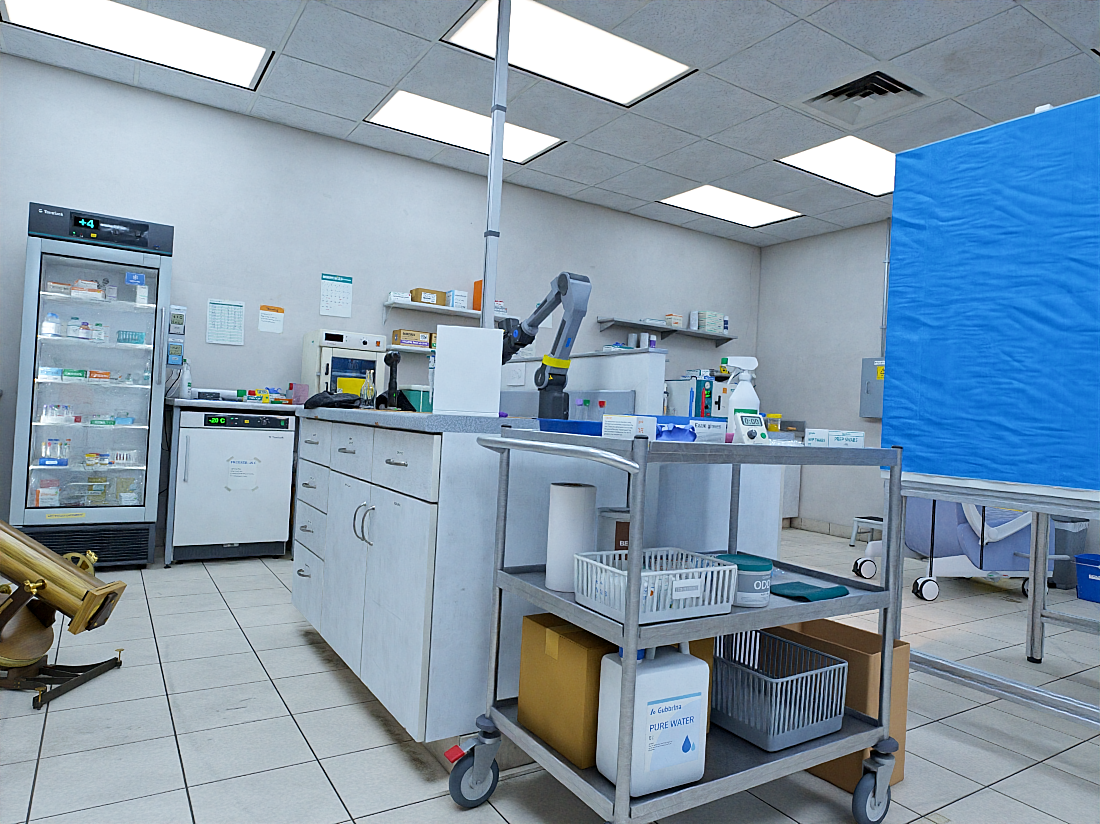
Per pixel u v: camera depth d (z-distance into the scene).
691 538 2.130
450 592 1.723
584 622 1.347
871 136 4.303
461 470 1.732
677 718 1.335
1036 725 2.277
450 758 1.587
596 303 6.003
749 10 3.073
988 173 2.106
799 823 1.639
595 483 1.952
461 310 5.072
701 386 5.848
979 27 3.108
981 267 2.110
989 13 3.001
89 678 2.217
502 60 2.908
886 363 2.338
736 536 2.071
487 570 1.776
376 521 2.012
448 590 1.720
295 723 2.012
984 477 2.072
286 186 4.637
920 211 2.272
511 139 4.685
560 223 5.792
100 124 4.080
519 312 5.600
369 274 4.945
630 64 3.616
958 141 2.182
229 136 4.447
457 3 3.139
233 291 4.477
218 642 2.641
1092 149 1.890
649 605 1.364
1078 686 2.668
